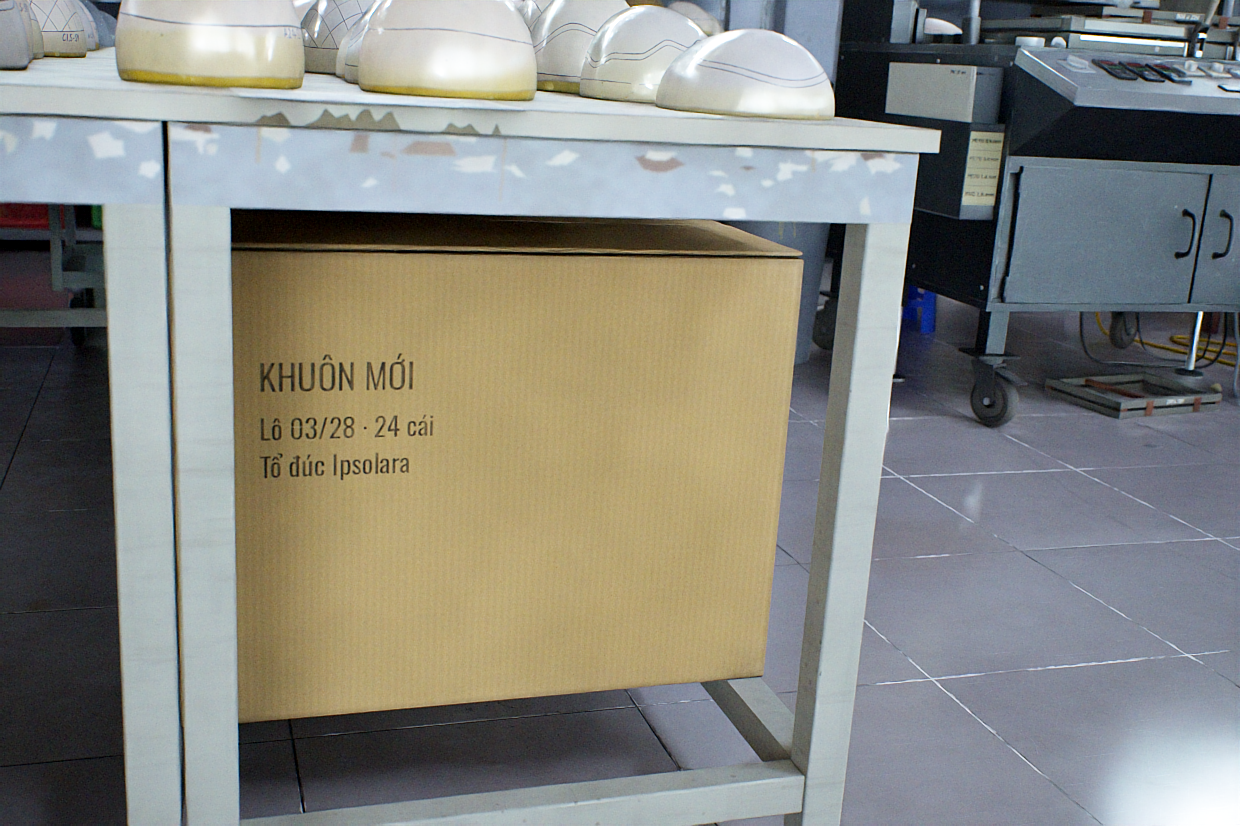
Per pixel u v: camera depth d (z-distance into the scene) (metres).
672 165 1.073
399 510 1.303
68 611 1.847
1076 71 2.805
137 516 1.019
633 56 1.361
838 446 1.202
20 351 3.288
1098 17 3.178
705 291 1.337
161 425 1.007
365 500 1.289
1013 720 1.703
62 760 1.473
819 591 1.246
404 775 1.485
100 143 0.941
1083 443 3.054
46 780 1.431
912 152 1.122
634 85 1.360
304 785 1.452
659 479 1.377
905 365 3.763
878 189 1.134
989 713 1.717
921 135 1.120
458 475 1.311
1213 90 2.852
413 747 1.545
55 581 1.944
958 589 2.130
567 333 1.306
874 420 1.195
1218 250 3.180
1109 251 3.087
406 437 1.285
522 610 1.371
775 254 1.351
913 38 3.454
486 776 1.493
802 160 1.106
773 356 1.380
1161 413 3.362
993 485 2.693
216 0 1.064
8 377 3.041
